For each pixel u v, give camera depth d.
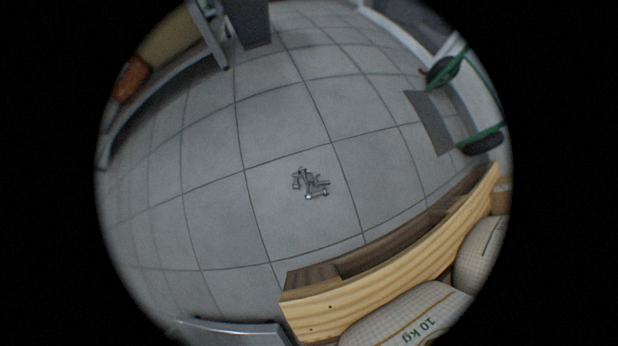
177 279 0.313
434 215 0.305
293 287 0.245
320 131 0.415
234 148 0.409
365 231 0.356
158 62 0.299
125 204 0.368
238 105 0.443
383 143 0.407
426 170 0.387
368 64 0.490
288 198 0.377
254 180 0.388
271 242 0.354
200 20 0.207
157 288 0.289
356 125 0.419
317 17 0.627
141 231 0.345
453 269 0.179
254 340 0.205
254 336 0.209
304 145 0.406
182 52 0.343
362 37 0.557
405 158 0.396
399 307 0.149
